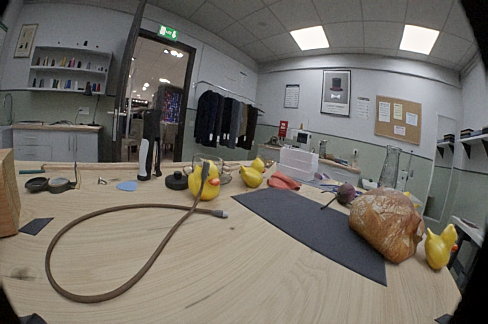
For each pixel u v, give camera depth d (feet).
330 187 1.785
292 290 0.400
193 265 0.474
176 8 5.312
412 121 3.526
